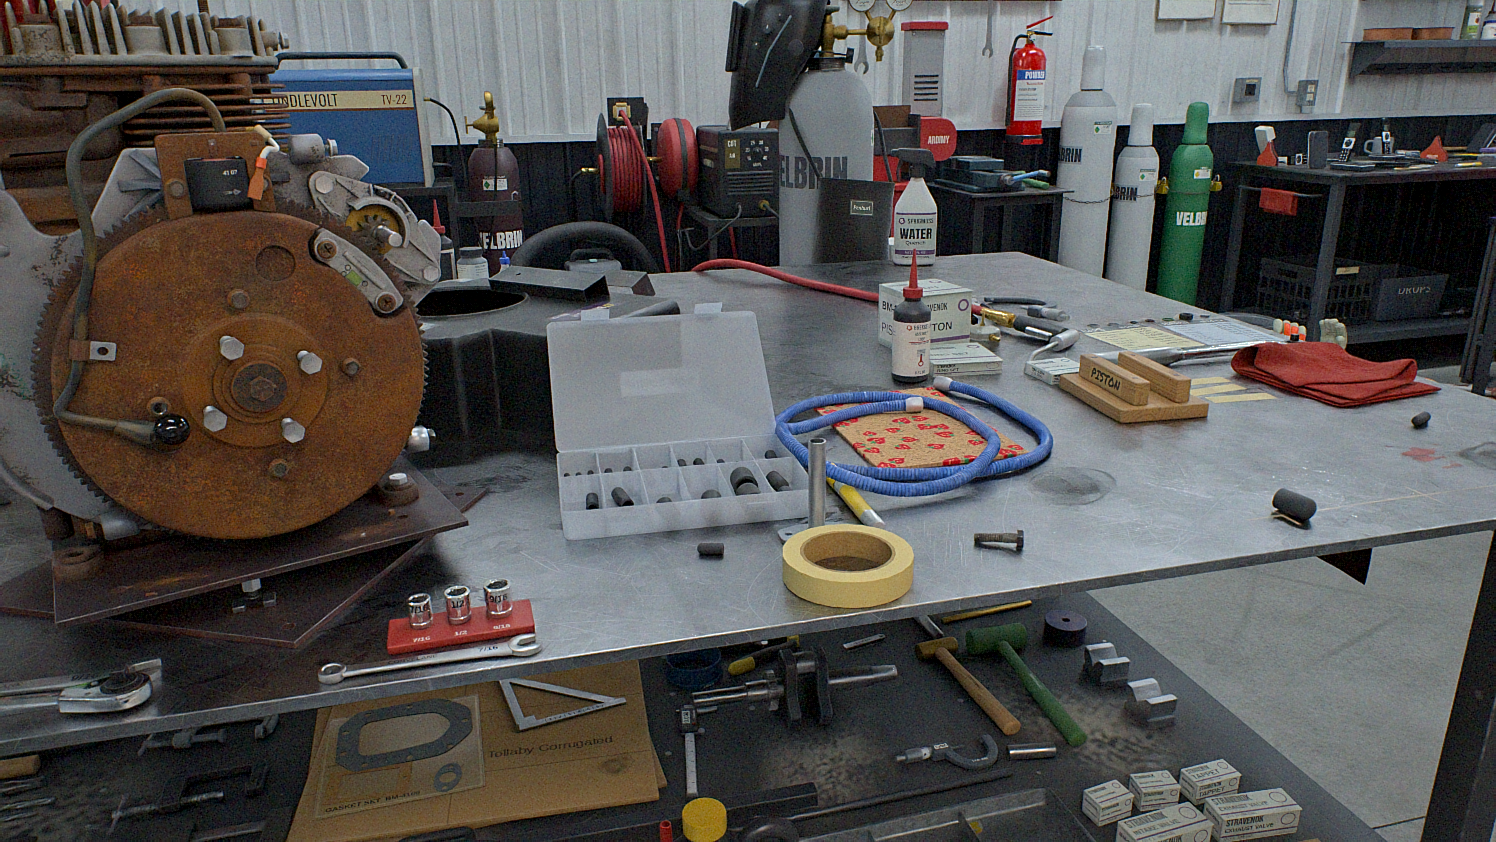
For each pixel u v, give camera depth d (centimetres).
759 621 80.4
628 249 362.9
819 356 156.0
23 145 74.8
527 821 146.8
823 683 165.6
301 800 149.4
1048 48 440.1
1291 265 457.3
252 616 81.1
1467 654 121.1
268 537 87.1
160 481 76.6
